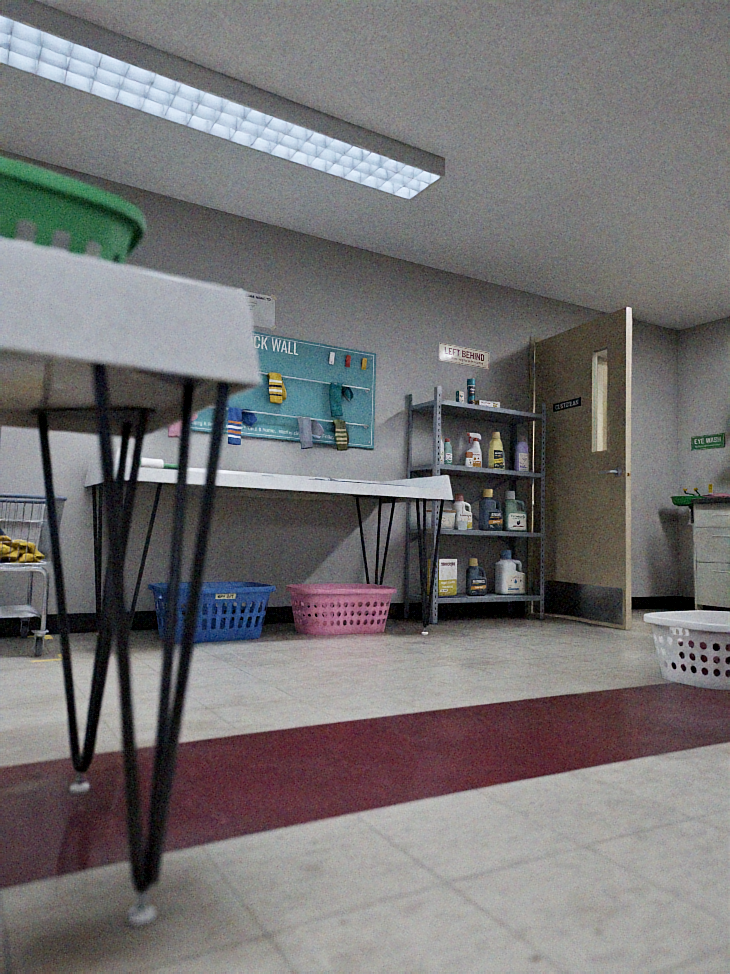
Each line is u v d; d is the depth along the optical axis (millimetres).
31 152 3655
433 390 4942
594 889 1130
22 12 2600
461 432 5050
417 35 2723
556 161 3579
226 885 1106
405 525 4768
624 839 1321
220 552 4107
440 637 3862
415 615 4768
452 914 1040
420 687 2567
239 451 4196
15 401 1433
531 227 4324
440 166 3548
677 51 2790
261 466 4262
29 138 3527
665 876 1184
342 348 4566
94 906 1042
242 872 1148
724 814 1465
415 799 1479
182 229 4091
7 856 1194
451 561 4694
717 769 1752
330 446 4507
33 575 3611
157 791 1044
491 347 5230
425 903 1068
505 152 3506
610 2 2548
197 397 1270
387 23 2666
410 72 2933
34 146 3597
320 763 1690
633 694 2570
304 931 986
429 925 1010
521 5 2566
